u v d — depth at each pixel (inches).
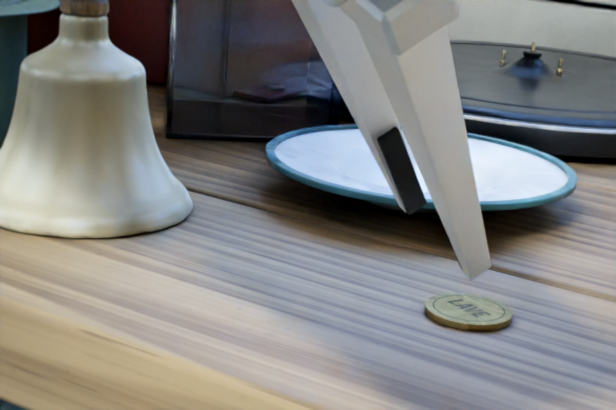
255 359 13.51
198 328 14.22
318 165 19.58
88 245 16.70
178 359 13.39
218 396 13.10
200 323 14.37
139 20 27.11
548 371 13.82
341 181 18.71
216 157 21.72
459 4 35.11
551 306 15.84
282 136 20.79
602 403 13.12
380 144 13.92
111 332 13.92
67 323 14.15
